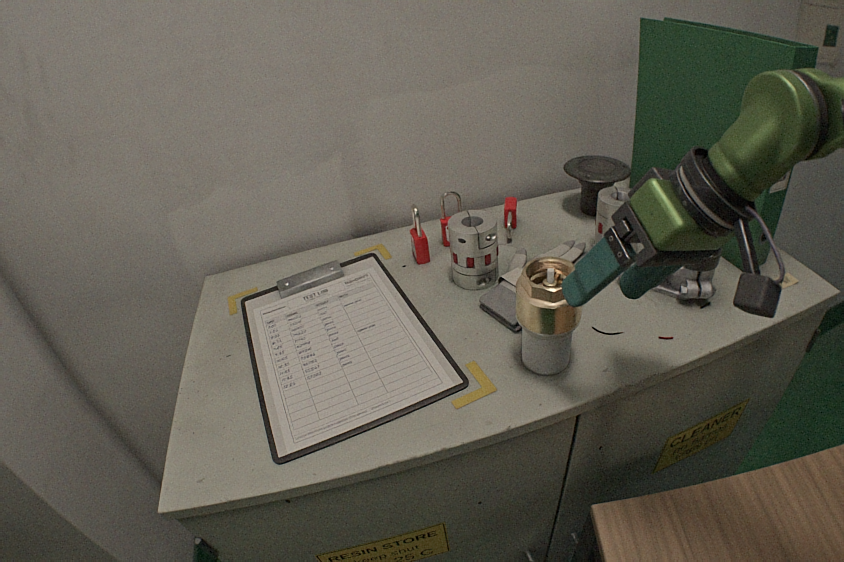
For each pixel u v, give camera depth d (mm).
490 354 522
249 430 470
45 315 721
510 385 480
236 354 575
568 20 677
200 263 756
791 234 1135
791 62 403
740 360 513
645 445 558
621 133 818
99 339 780
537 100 745
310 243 789
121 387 852
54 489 649
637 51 731
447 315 588
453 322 575
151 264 731
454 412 461
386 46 642
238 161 681
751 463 1191
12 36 478
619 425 504
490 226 581
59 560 725
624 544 444
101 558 744
